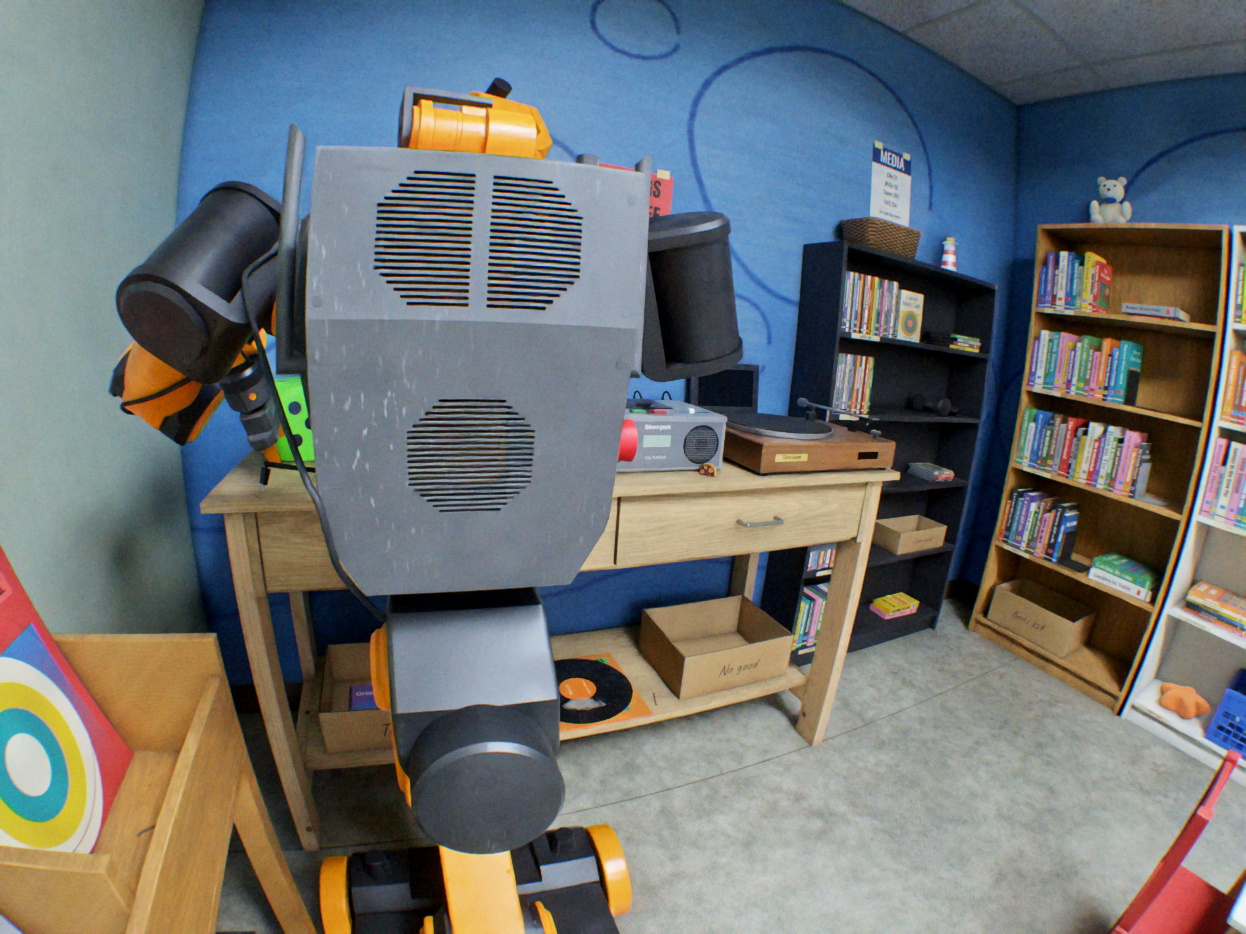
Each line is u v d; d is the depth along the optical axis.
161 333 0.357
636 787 1.390
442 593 0.465
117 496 0.883
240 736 0.602
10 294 0.516
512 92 1.340
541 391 0.351
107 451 0.846
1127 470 1.603
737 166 1.626
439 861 0.908
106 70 0.641
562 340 0.340
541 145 0.790
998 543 2.125
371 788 1.275
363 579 0.370
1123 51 1.316
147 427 1.037
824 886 1.062
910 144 1.853
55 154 0.562
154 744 0.552
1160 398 1.637
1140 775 1.243
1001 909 0.921
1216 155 1.264
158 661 0.538
